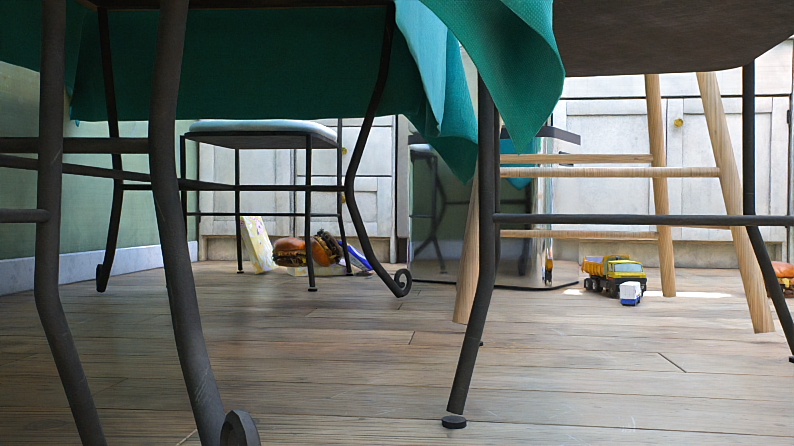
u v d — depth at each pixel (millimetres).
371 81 1709
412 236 2005
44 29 495
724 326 1256
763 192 2589
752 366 923
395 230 2783
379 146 2726
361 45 1714
